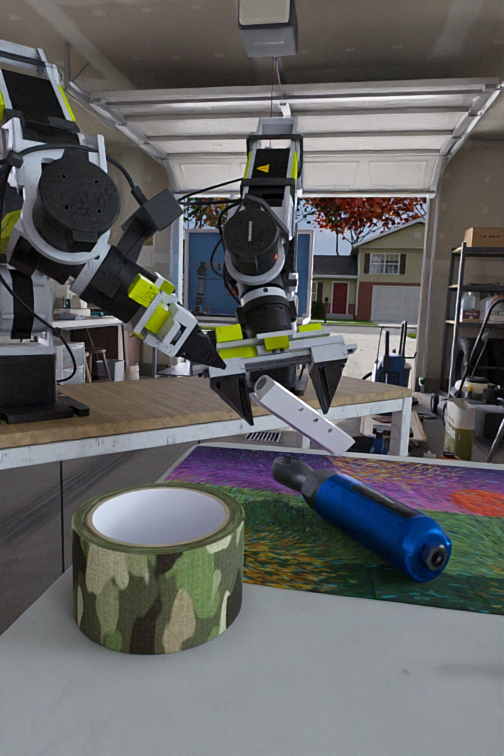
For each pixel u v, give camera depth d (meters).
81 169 0.397
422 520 0.356
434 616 0.323
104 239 0.450
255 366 0.618
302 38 3.331
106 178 0.407
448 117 3.994
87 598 0.287
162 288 0.506
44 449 0.597
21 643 0.286
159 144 4.957
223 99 3.663
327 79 3.926
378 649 0.290
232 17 3.111
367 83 3.419
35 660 0.273
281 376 0.930
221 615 0.296
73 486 2.526
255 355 0.614
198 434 0.716
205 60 3.681
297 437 1.230
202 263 4.643
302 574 0.366
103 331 5.411
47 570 1.749
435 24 3.115
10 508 2.244
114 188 0.409
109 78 4.036
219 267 4.634
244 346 0.615
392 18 3.065
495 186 5.248
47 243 0.423
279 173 0.728
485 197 5.277
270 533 0.429
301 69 3.773
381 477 0.578
